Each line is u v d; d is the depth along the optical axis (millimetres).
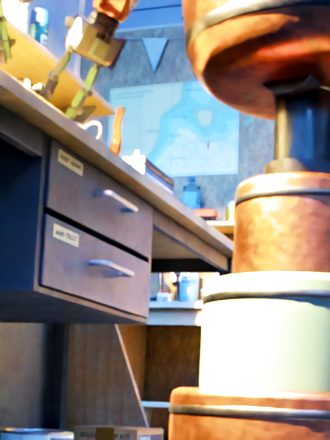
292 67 1191
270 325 1159
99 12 1594
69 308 1620
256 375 1166
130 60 4378
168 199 1854
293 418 1103
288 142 1258
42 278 1385
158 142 4314
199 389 1187
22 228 1379
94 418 2762
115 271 1676
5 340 2440
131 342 4110
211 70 1240
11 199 1387
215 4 1174
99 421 2757
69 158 1453
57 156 1410
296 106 1252
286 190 1196
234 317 1192
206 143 4235
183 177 4271
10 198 1387
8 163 1391
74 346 2790
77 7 2761
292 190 1194
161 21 4437
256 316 1169
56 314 1746
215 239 2242
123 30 4396
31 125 1328
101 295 1615
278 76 1227
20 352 2529
